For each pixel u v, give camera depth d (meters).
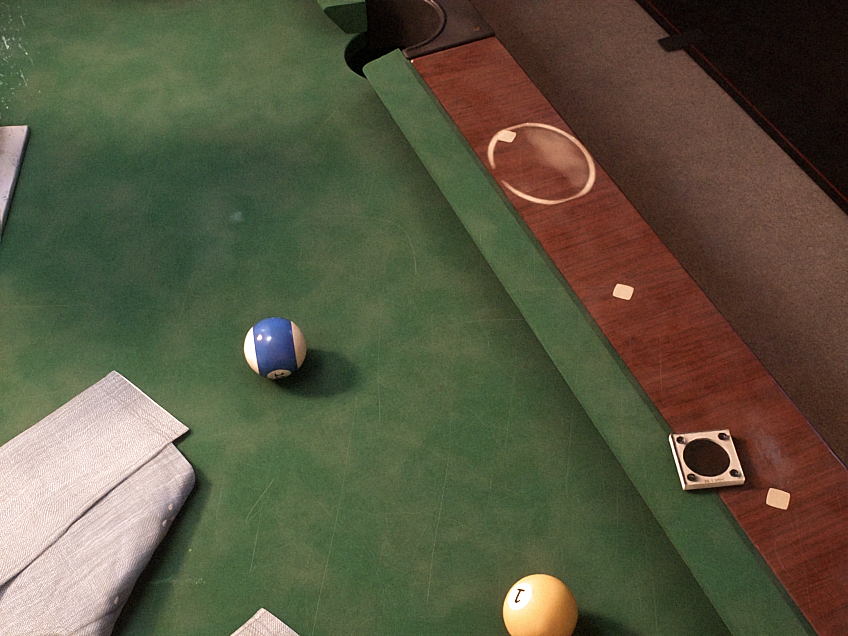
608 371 1.011
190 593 0.927
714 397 0.988
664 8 2.762
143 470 0.998
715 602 0.867
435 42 1.334
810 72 2.584
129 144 1.298
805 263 2.203
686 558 0.892
